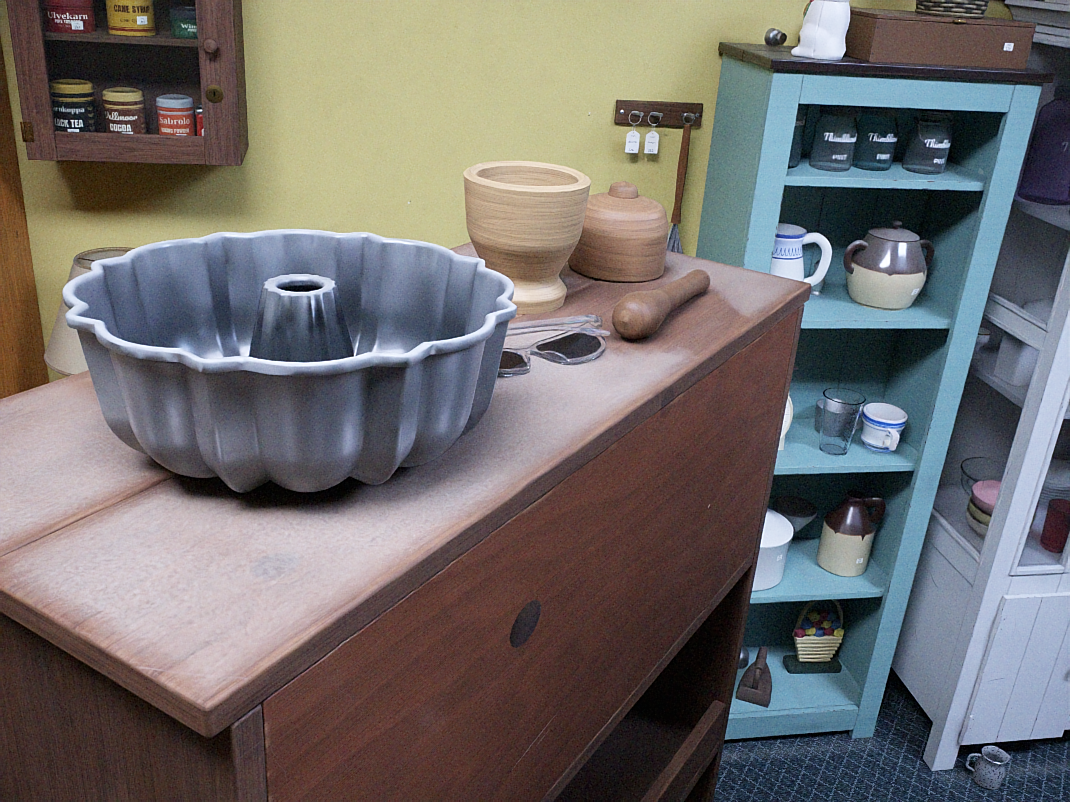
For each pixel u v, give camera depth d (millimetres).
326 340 612
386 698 547
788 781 2524
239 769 455
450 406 573
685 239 2322
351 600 498
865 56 1962
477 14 2044
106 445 624
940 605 2550
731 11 2128
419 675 570
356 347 749
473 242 884
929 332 2369
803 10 2152
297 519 562
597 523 728
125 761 505
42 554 516
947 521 2534
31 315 2073
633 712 1275
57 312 2147
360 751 539
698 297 963
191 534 542
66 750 537
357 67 2047
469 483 611
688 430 837
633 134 2163
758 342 932
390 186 2157
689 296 925
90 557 517
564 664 748
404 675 556
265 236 723
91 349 553
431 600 559
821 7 1899
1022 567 2363
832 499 2676
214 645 461
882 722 2741
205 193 2098
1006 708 2517
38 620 480
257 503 574
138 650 455
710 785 1273
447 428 581
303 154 2099
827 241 2169
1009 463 2266
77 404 672
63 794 556
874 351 2509
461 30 2052
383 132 2108
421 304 730
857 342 2490
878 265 2202
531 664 697
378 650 527
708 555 984
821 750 2630
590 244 981
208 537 540
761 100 1957
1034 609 2393
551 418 701
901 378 2490
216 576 509
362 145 2112
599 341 813
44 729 543
